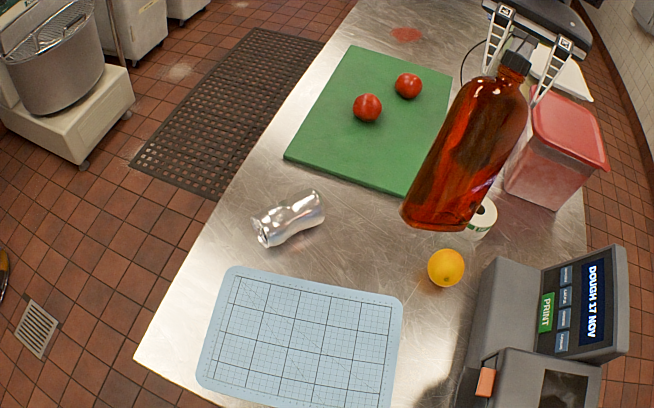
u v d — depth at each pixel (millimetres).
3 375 1056
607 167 618
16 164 1749
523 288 577
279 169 766
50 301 1345
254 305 596
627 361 1414
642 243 1899
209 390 505
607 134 2523
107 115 1784
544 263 697
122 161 1853
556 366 416
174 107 2122
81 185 1732
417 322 608
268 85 2303
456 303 634
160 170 1847
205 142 1984
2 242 1452
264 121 2108
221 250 649
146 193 1756
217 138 2008
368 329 592
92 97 1642
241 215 695
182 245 1623
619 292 432
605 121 2634
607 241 1879
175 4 2441
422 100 924
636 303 1631
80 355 1242
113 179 1780
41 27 1319
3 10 1039
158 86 2225
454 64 1071
